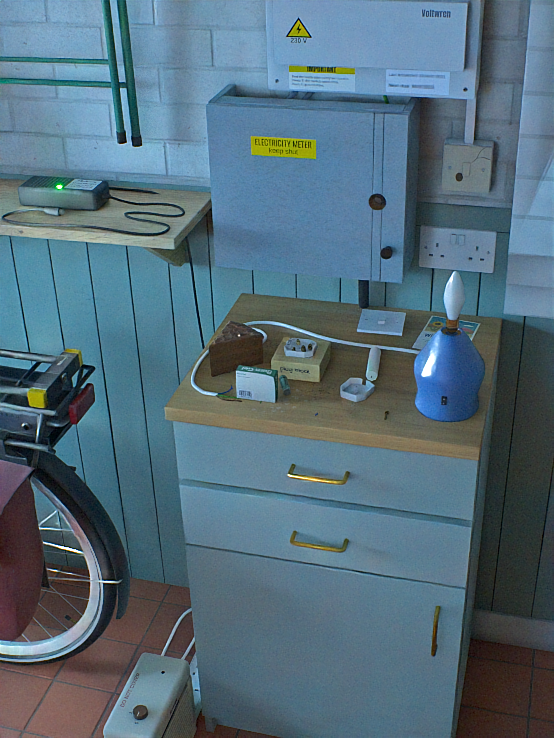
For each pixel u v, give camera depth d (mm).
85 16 1908
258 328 1980
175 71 1916
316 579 1866
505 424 2113
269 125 1770
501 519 2240
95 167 2068
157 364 2278
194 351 2232
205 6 1837
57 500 2058
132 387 2331
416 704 1964
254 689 2069
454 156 1819
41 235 1894
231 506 1831
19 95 2031
